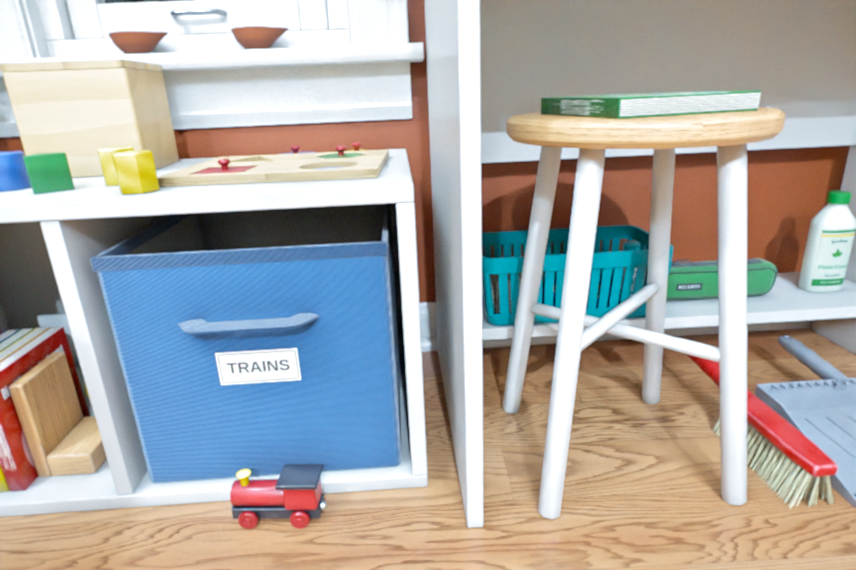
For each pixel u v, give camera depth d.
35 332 0.731
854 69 0.851
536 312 0.723
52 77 0.651
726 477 0.605
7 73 0.644
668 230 0.692
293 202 0.536
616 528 0.586
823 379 0.781
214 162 0.704
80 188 0.603
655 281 0.722
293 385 0.622
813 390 0.764
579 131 0.480
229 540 0.592
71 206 0.525
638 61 0.830
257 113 0.862
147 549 0.585
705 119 0.451
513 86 0.832
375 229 0.878
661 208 0.678
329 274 0.580
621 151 0.874
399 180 0.563
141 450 0.667
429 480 0.670
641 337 0.631
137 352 0.598
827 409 0.772
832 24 0.827
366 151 0.757
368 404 0.635
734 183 0.520
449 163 0.560
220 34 0.857
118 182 0.552
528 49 0.816
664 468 0.673
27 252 0.894
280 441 0.646
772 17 0.819
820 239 0.855
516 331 0.747
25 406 0.643
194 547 0.585
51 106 0.661
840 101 0.866
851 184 0.910
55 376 0.696
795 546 0.554
